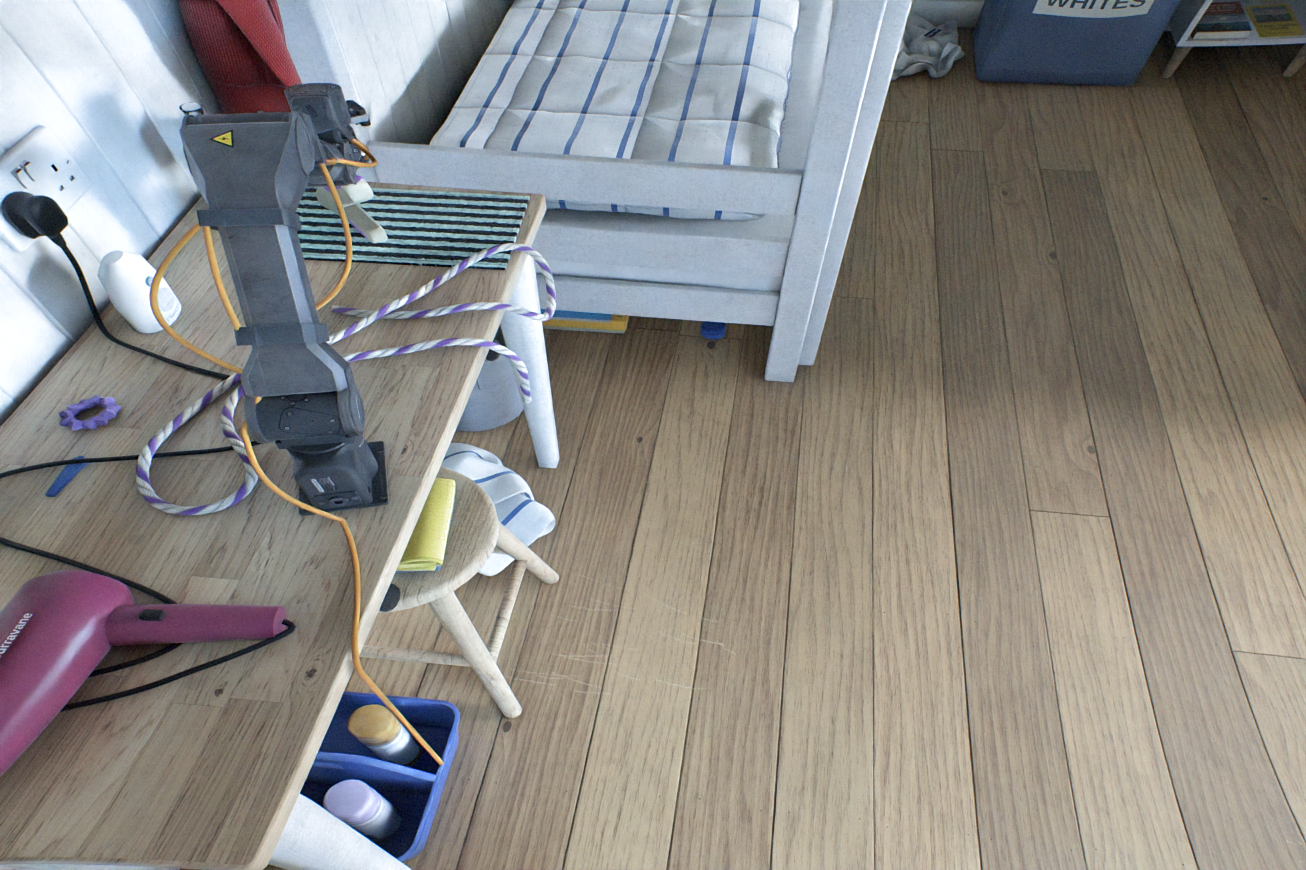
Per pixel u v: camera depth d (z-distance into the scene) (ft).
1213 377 6.682
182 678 2.609
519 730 4.882
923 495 5.945
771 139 5.877
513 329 4.761
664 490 5.956
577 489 5.957
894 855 4.489
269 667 2.630
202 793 2.401
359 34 5.569
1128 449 6.221
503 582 5.486
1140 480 6.043
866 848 4.505
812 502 5.897
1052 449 6.216
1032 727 4.915
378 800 4.115
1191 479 6.049
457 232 3.985
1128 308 7.186
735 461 6.125
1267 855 4.549
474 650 4.362
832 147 4.789
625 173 5.130
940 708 4.980
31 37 3.272
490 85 6.213
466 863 4.452
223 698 2.569
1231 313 7.147
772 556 5.620
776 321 6.047
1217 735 4.909
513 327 4.746
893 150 8.684
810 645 5.219
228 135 2.518
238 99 4.161
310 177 3.351
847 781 4.716
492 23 7.996
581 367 6.721
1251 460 6.168
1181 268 7.517
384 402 3.323
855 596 5.435
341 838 3.106
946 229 7.862
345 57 5.439
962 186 8.289
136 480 3.034
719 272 5.745
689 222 5.851
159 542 2.913
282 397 2.693
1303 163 8.497
